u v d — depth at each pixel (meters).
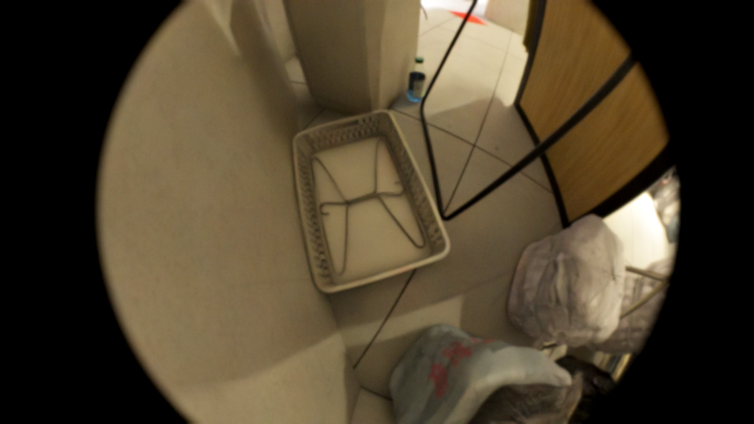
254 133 0.321
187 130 0.133
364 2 0.303
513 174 0.329
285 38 0.901
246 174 0.270
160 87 0.075
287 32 0.877
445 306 0.515
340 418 0.225
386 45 0.495
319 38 0.450
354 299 0.524
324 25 0.399
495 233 0.589
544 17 0.319
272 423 0.097
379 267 0.552
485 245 0.576
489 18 1.426
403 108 0.777
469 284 0.535
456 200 0.629
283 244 0.353
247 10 0.238
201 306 0.111
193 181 0.143
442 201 0.628
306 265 0.443
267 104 0.411
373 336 0.486
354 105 0.676
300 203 0.506
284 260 0.334
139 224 0.064
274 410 0.116
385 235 0.585
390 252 0.567
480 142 0.717
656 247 0.491
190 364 0.064
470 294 0.525
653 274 0.141
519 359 0.169
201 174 0.158
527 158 0.288
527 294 0.399
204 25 0.111
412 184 0.597
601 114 0.294
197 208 0.144
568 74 0.370
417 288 0.535
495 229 0.593
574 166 0.486
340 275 0.543
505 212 0.614
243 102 0.279
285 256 0.345
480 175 0.663
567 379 0.134
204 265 0.135
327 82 0.624
